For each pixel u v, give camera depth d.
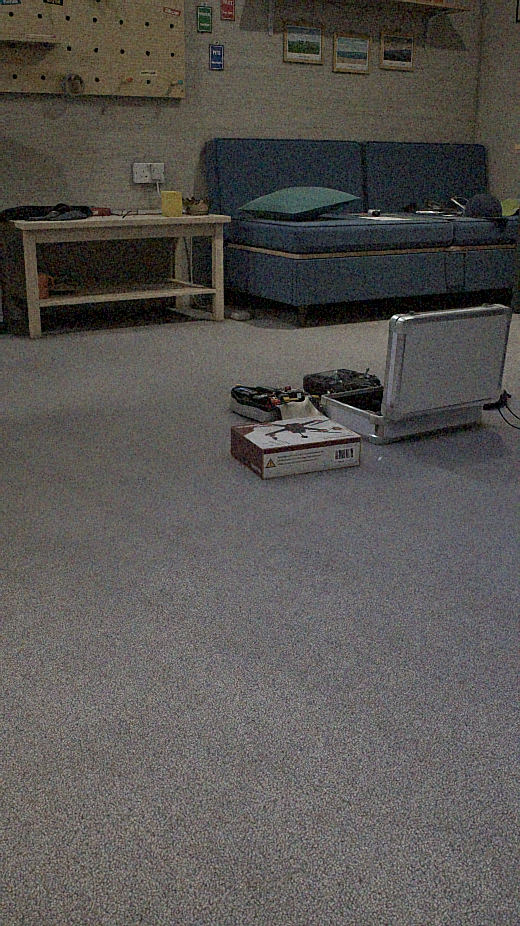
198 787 1.024
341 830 0.959
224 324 3.877
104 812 0.983
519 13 4.591
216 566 1.584
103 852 0.925
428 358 2.187
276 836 0.950
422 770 1.055
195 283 4.387
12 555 1.620
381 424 2.242
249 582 1.526
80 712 1.162
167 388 2.799
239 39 4.151
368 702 1.189
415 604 1.453
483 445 2.264
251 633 1.362
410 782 1.035
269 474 2.015
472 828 0.962
